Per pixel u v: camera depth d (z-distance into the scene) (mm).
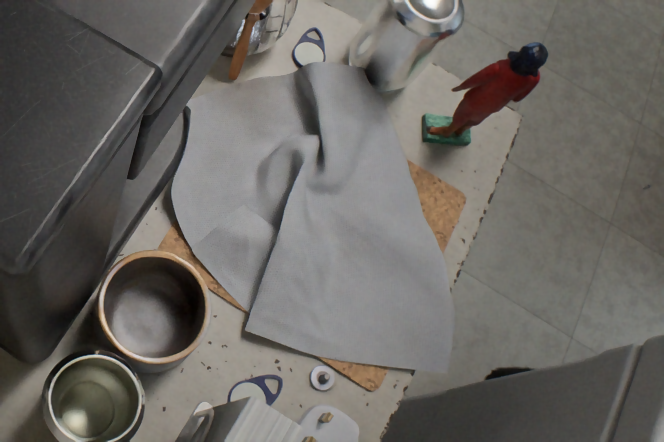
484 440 676
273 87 648
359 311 562
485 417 702
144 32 307
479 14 1752
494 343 1411
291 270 555
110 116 273
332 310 565
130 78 280
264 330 550
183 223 592
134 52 286
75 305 493
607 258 1481
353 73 620
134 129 291
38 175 263
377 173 607
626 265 1473
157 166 580
